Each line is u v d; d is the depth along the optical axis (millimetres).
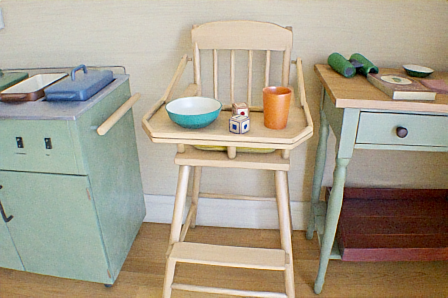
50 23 1275
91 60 1330
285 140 715
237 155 1006
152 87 1359
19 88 1118
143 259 1413
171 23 1242
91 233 1057
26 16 1268
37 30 1291
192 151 1031
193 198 1464
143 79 1347
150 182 1560
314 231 1568
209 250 1031
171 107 833
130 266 1375
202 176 1519
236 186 1526
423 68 1138
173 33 1257
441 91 933
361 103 876
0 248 1149
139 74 1340
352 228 1263
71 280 1292
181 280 1312
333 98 909
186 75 1325
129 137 1301
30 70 1371
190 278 1322
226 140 735
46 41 1309
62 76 1215
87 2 1229
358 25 1180
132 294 1243
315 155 1347
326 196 1421
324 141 1301
